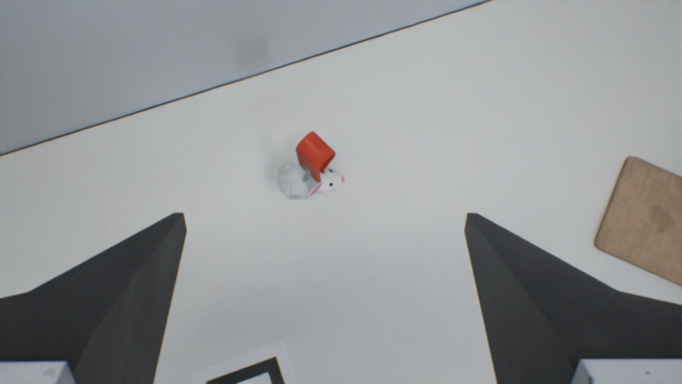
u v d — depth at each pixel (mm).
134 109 374
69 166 373
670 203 372
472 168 377
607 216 370
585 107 385
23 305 89
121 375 93
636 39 394
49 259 362
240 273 363
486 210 372
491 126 382
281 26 328
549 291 95
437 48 390
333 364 355
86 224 366
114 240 365
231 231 367
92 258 107
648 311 88
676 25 396
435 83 386
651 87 388
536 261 107
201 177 373
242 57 351
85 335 81
